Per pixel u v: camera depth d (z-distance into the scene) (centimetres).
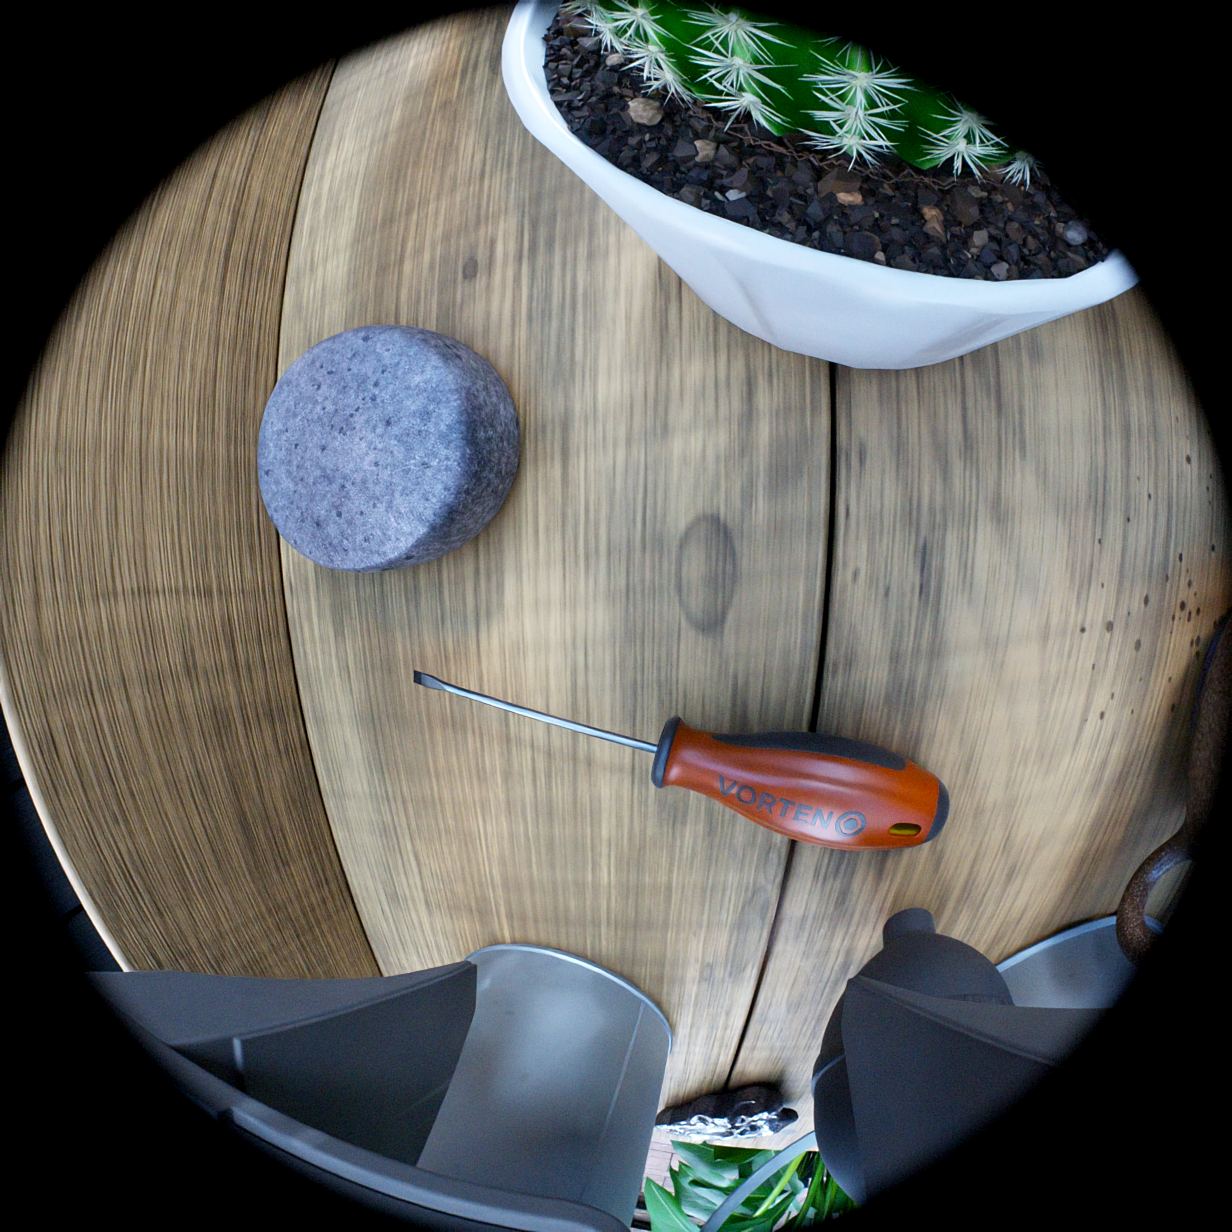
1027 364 9.9
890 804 11.4
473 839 18.5
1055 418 10.0
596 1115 12.1
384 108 12.5
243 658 16.6
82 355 8.5
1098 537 10.3
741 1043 18.7
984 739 12.6
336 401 12.3
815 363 11.8
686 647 14.5
